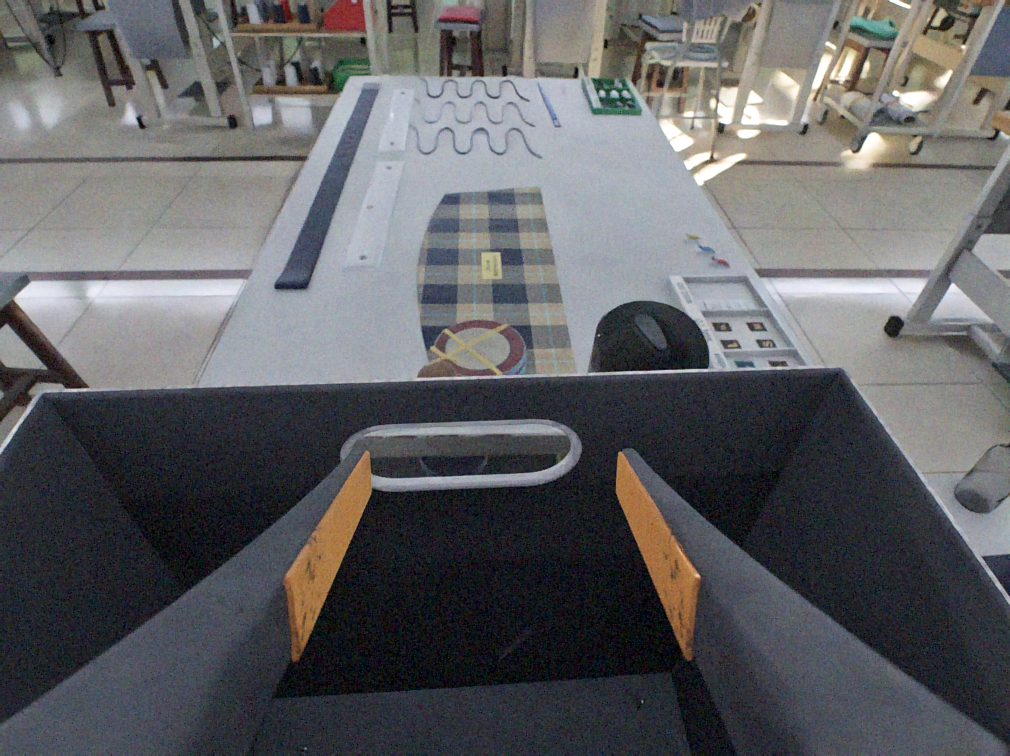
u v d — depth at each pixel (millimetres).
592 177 1037
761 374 246
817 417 264
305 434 249
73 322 1967
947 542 192
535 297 761
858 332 2047
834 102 3384
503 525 307
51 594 222
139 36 2845
